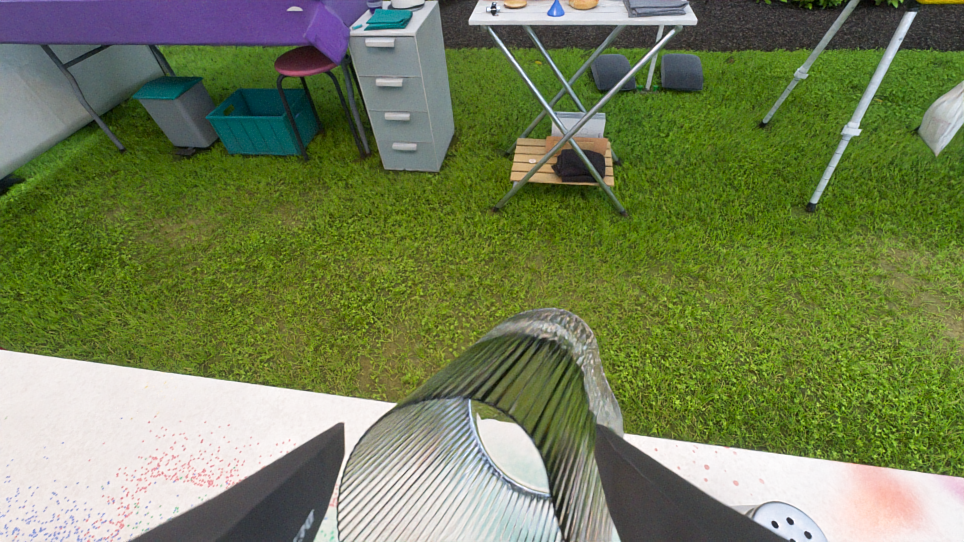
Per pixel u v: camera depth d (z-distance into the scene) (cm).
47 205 186.8
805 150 184.9
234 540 6.9
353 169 191.7
